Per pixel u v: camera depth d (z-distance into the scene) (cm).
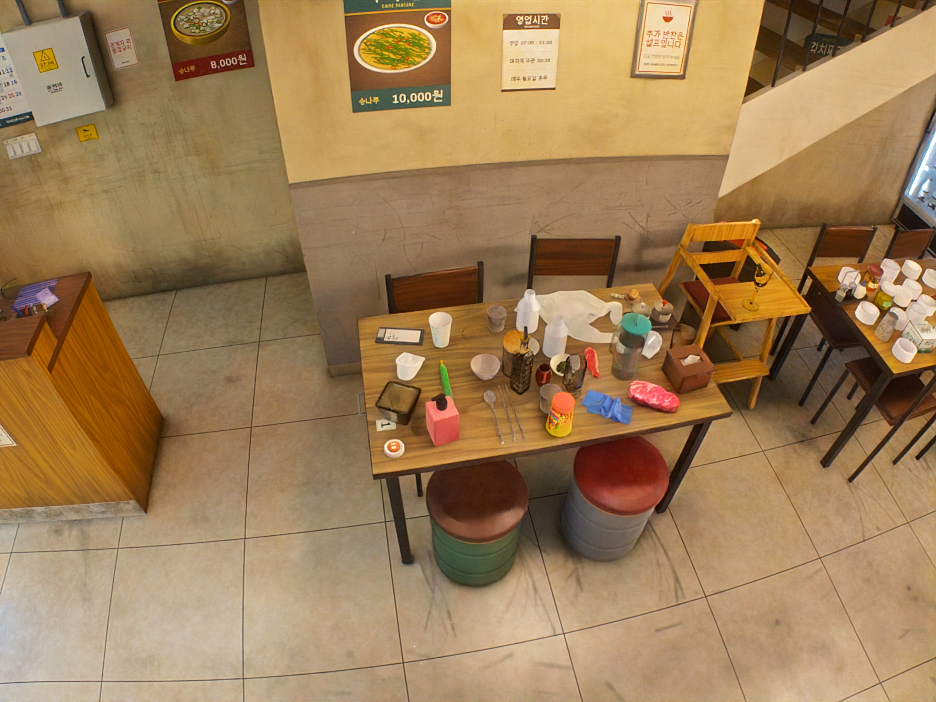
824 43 292.6
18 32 205.5
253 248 335.1
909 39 205.8
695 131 226.0
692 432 198.4
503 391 189.5
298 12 168.3
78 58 222.2
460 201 232.5
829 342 247.1
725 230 241.7
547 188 235.1
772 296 223.2
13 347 157.2
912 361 198.6
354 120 200.1
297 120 195.6
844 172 368.4
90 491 214.3
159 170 286.7
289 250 341.3
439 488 194.4
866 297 224.3
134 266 324.9
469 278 218.6
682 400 186.3
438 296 221.2
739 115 227.4
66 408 179.1
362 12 172.5
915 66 216.2
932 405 215.4
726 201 372.3
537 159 224.9
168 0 225.5
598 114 214.6
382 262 246.9
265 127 284.2
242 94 268.7
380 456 171.2
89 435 192.5
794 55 228.8
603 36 191.7
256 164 297.9
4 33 204.1
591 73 201.8
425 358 200.2
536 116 211.4
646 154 230.9
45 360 167.7
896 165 369.8
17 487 204.8
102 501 220.5
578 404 185.5
